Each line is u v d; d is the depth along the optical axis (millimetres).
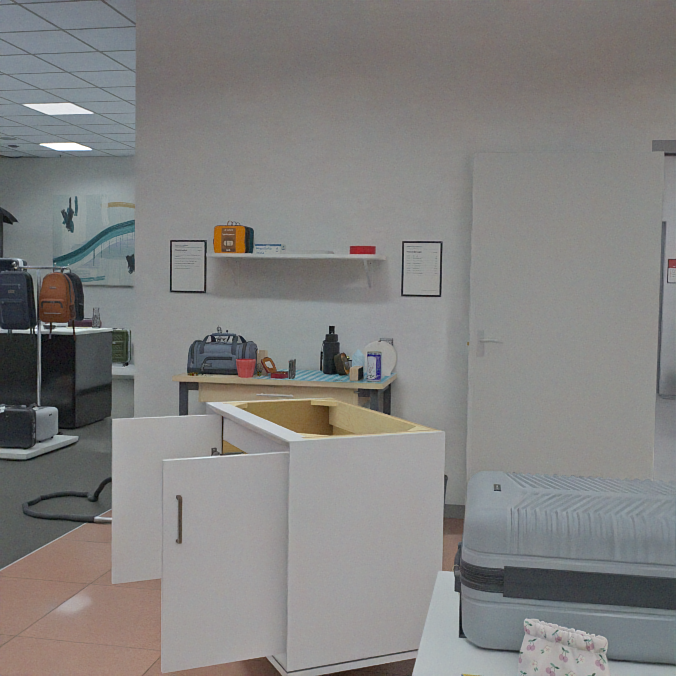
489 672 1340
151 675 3000
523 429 4917
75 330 8140
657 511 1432
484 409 4938
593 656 1217
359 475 2702
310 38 5161
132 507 3283
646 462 4842
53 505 5274
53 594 3766
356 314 5189
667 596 1344
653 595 1348
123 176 12863
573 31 4872
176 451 3339
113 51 7050
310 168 5199
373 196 5135
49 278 7413
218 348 4853
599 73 4857
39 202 13143
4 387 8096
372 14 5083
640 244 4786
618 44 4830
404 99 5072
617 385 4840
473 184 4882
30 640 3278
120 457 3254
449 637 1473
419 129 5064
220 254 5021
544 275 4859
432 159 5058
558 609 1378
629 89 4830
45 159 13090
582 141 4892
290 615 2634
